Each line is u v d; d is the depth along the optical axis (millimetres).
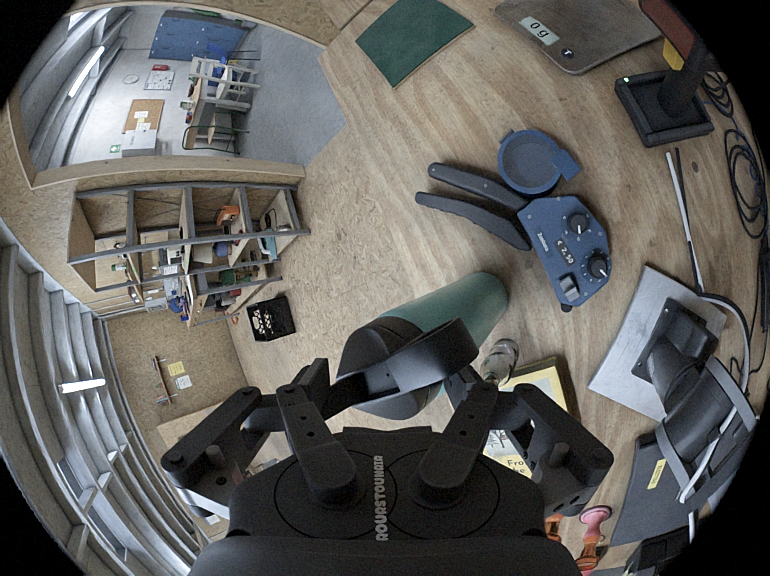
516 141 219
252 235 1470
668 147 100
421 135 319
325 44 725
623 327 176
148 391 2749
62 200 548
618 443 174
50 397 535
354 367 137
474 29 211
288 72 1764
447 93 274
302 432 62
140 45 1464
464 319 171
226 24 2083
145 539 710
